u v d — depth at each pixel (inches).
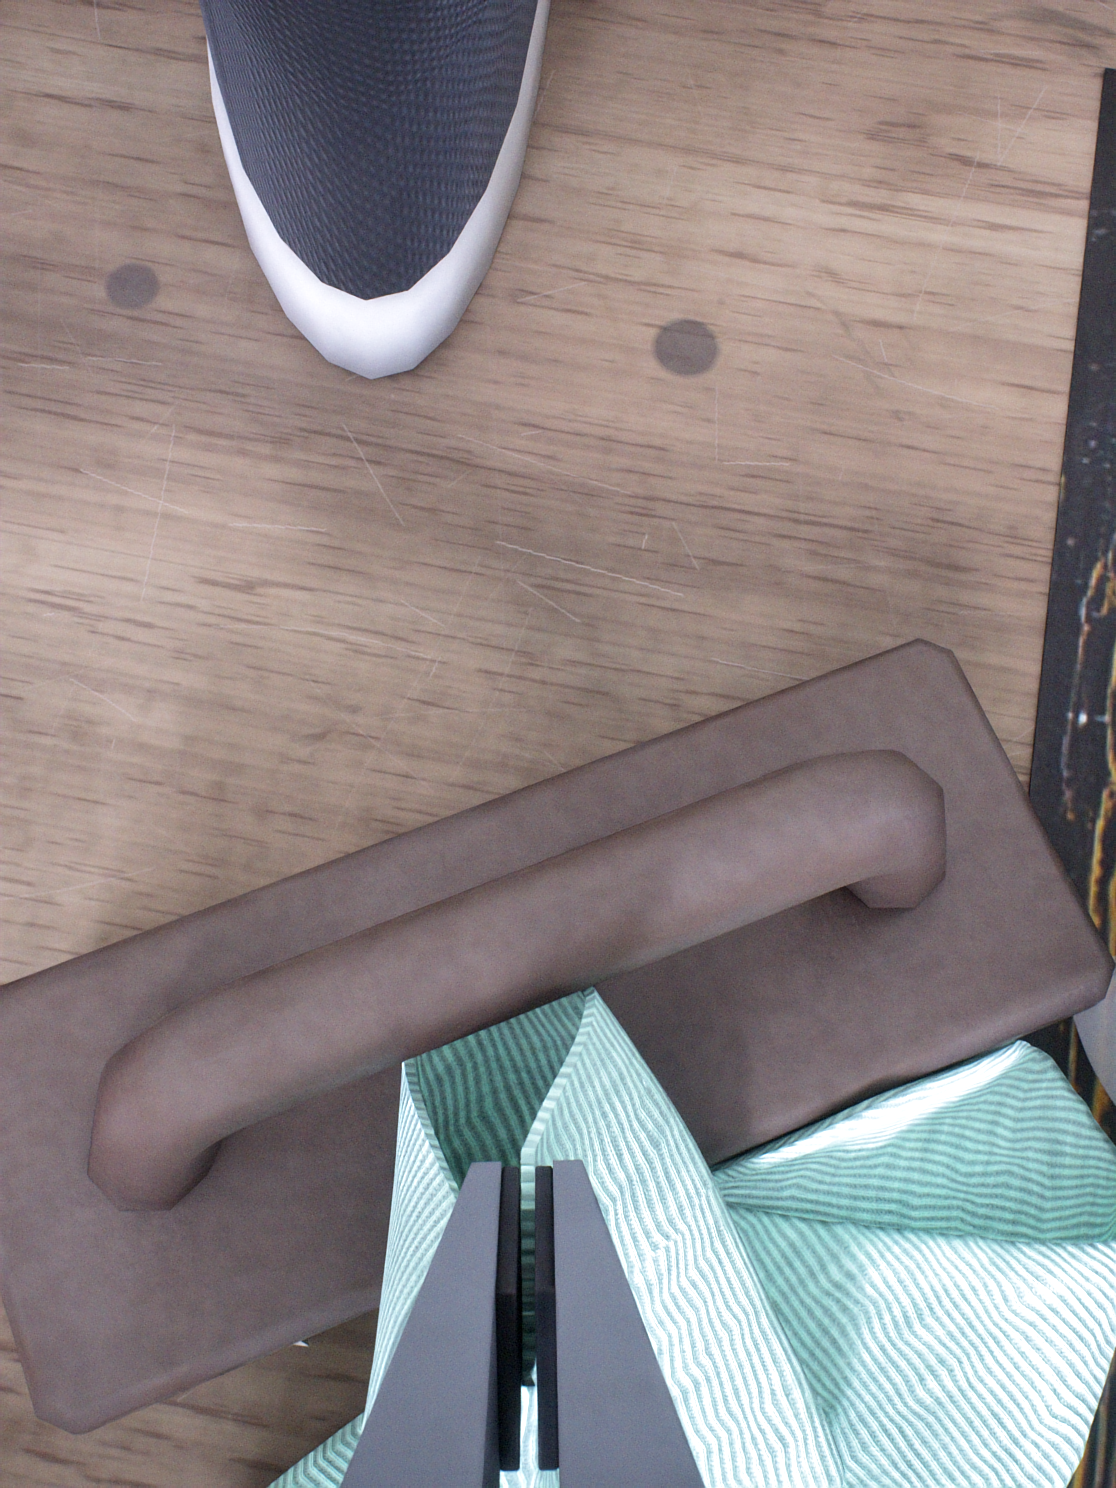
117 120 14.95
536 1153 8.69
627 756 11.74
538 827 11.52
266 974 9.38
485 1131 10.59
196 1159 9.80
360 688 13.33
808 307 14.59
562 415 14.17
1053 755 13.31
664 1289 10.09
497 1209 7.80
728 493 13.99
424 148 12.24
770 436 14.17
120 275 14.45
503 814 11.55
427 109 11.96
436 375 14.25
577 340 14.41
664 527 13.87
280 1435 11.58
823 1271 11.71
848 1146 12.00
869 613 13.69
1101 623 13.69
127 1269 10.54
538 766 13.18
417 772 13.13
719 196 14.92
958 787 11.70
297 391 14.16
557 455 14.05
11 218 14.59
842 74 15.37
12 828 12.88
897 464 14.13
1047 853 11.57
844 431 14.21
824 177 15.02
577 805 11.58
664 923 9.50
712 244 14.76
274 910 11.29
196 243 14.58
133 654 13.36
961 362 14.46
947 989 11.24
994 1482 11.03
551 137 15.05
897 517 13.97
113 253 14.52
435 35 11.48
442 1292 6.97
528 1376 7.90
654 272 14.65
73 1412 10.28
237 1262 10.57
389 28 11.18
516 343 14.38
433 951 9.32
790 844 9.61
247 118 12.63
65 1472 11.47
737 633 13.59
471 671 13.41
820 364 14.41
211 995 9.38
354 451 14.00
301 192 12.54
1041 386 14.41
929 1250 11.49
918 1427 11.22
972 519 13.99
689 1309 10.28
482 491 13.92
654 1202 9.89
